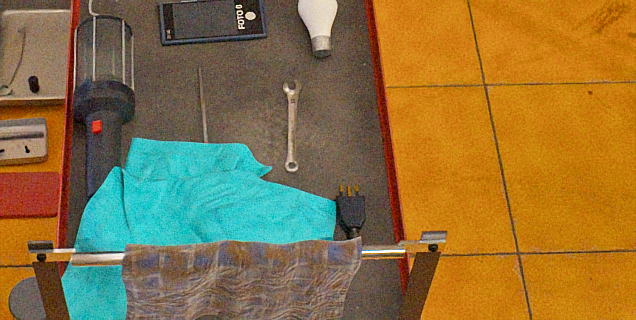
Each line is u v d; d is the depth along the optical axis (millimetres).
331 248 1187
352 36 1670
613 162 2081
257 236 1443
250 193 1474
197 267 1180
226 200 1461
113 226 1442
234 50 1653
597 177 2062
